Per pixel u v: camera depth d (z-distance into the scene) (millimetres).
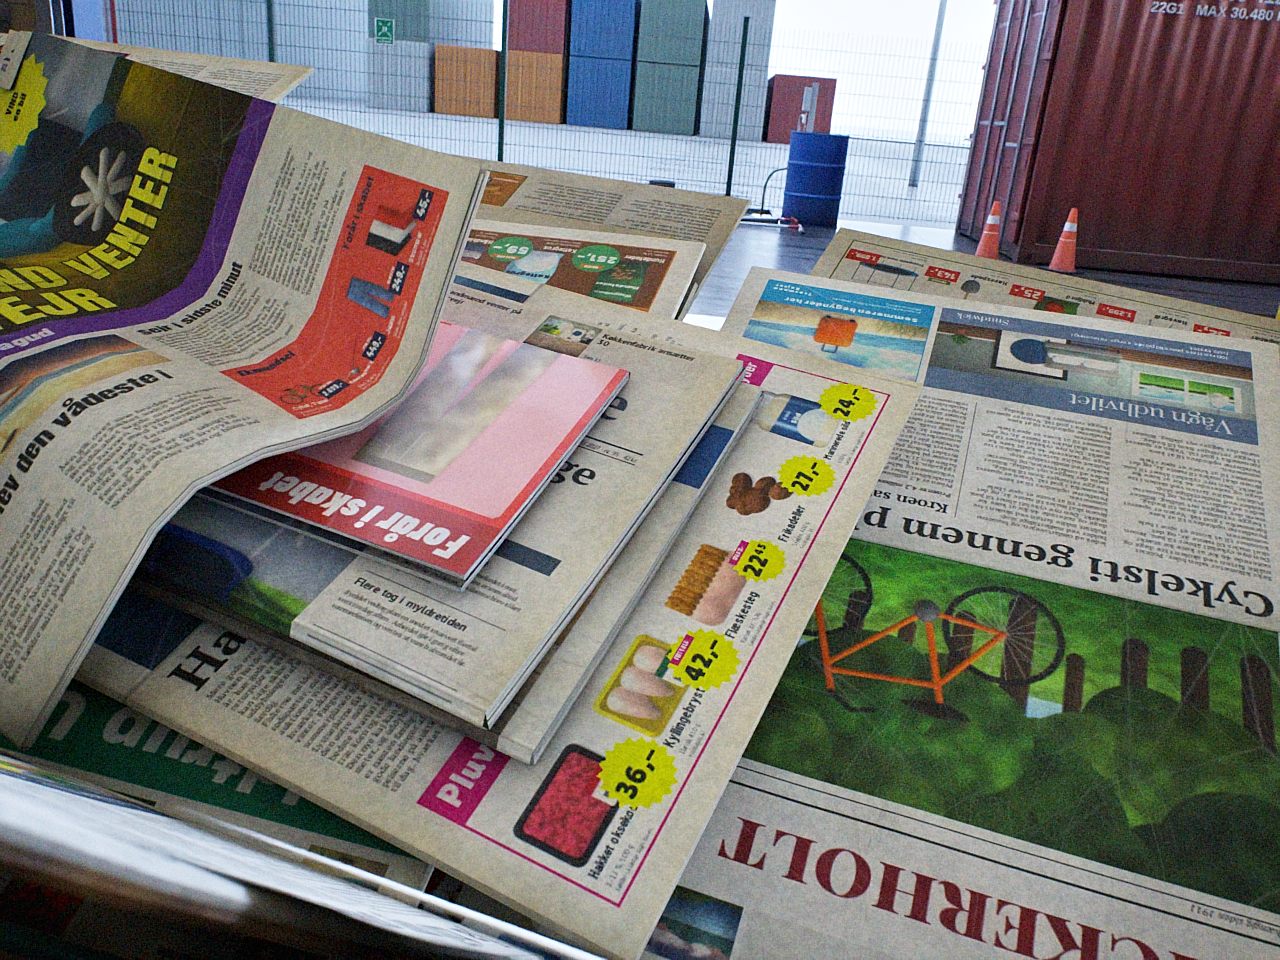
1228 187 8545
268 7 11041
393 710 357
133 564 337
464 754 344
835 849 365
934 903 352
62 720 374
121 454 356
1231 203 8584
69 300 464
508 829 325
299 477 392
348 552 376
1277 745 383
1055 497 474
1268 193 8537
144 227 504
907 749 389
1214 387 523
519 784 336
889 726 396
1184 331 556
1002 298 618
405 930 213
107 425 366
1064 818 369
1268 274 8706
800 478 430
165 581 387
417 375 405
